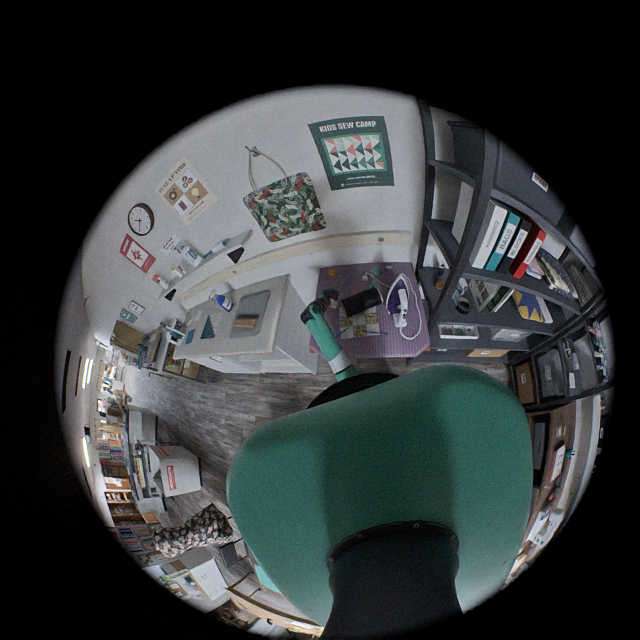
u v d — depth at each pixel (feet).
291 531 0.183
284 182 1.408
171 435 7.098
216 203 1.534
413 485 0.174
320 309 2.113
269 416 5.873
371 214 2.081
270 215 1.968
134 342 5.681
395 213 1.974
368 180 1.446
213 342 3.626
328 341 2.065
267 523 0.194
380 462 0.196
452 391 0.198
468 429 0.177
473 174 0.487
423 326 2.555
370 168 1.228
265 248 2.849
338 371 2.096
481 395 0.184
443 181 1.091
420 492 0.168
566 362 1.342
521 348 2.943
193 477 5.174
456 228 1.492
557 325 1.626
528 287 1.144
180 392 7.711
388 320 2.728
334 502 0.190
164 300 3.926
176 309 4.640
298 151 0.949
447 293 1.873
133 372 12.957
